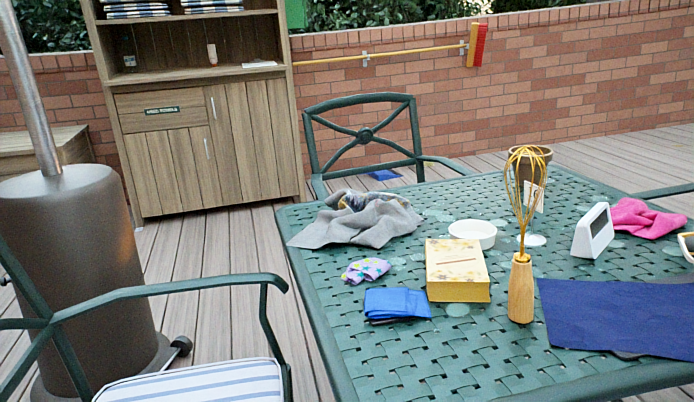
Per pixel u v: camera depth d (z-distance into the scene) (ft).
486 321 2.924
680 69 14.554
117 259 5.787
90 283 5.598
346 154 13.233
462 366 2.591
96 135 11.821
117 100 10.136
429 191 4.907
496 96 13.634
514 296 2.830
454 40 12.919
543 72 13.709
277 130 10.968
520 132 14.118
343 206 4.308
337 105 6.515
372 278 3.432
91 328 5.723
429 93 13.206
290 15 10.528
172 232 10.633
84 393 3.972
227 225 10.737
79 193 5.367
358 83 12.725
